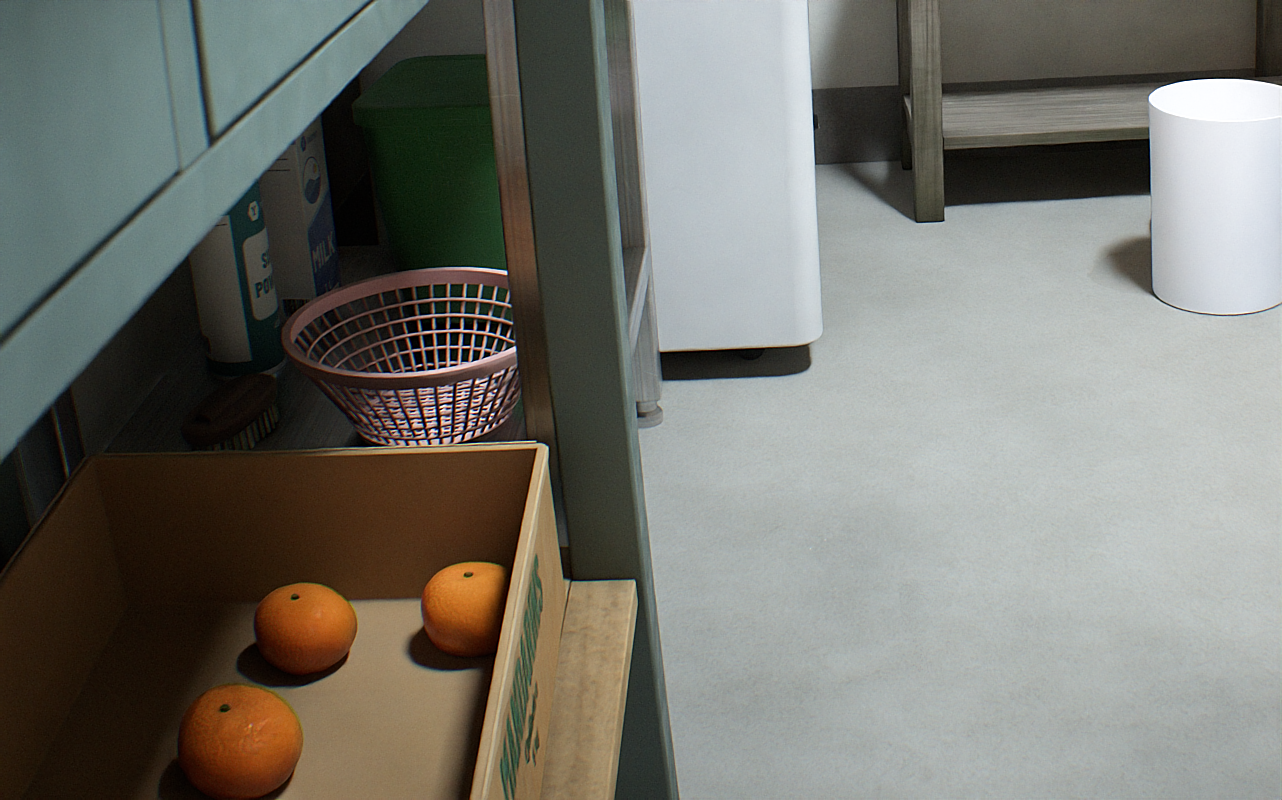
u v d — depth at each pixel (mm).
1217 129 1845
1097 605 1315
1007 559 1392
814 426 1653
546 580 854
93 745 755
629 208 1595
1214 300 1900
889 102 2503
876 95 2499
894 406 1695
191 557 892
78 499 840
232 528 891
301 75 350
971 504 1489
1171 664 1226
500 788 643
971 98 2417
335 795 734
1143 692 1192
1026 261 2097
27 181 209
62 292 220
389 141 1352
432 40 1637
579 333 917
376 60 1636
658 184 1694
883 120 2509
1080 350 1822
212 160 289
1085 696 1190
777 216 1714
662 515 1474
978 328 1891
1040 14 2498
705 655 1252
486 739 638
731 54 1670
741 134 1690
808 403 1706
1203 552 1390
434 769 760
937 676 1222
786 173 1704
